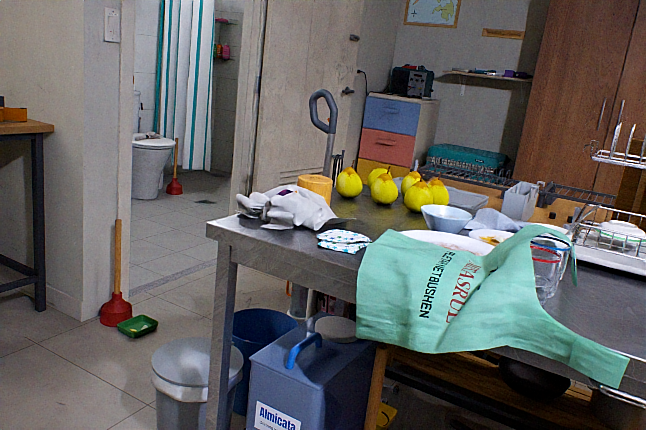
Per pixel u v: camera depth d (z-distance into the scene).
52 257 2.340
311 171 3.405
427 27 4.209
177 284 2.769
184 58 4.278
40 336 2.156
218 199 4.423
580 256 1.172
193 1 4.066
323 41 3.168
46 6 2.081
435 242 1.182
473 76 4.098
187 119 4.287
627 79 3.119
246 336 1.961
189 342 1.632
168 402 1.501
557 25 3.251
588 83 3.221
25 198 2.366
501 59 3.978
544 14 3.787
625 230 1.234
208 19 4.167
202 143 4.400
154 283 2.730
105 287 2.369
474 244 1.171
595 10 3.140
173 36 4.313
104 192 2.248
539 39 3.830
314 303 2.071
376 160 4.102
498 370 2.171
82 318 2.301
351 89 3.500
